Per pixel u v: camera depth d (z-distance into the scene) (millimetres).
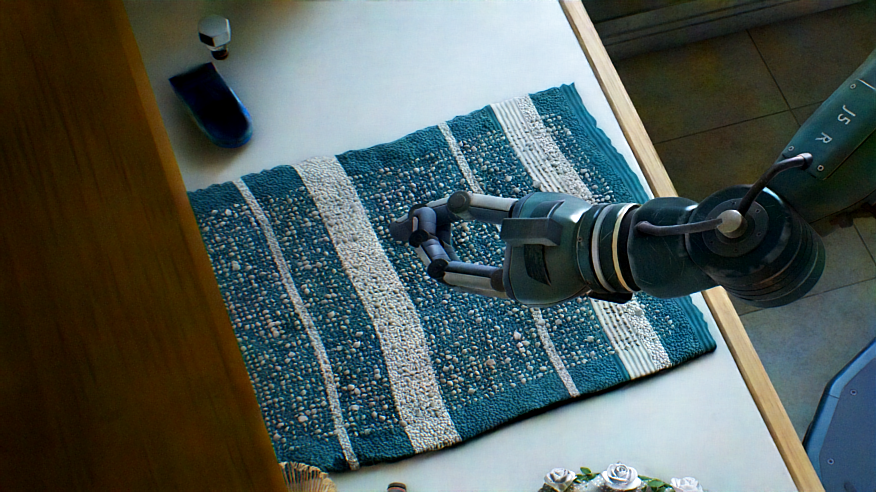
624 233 1100
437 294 1408
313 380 1361
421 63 1529
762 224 1058
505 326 1397
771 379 2386
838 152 1063
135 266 409
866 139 1065
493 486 1331
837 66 2665
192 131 1479
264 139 1479
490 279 1135
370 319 1394
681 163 2558
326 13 1550
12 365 395
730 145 2579
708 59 2657
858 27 2705
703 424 1367
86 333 400
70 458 384
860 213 1085
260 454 387
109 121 429
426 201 1452
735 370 1393
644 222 1083
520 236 1106
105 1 448
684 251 1075
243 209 1436
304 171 1457
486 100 1512
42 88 433
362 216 1441
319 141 1481
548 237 1101
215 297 408
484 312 1402
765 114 2611
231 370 397
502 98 1514
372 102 1505
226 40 1490
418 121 1497
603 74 1532
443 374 1371
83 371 395
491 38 1547
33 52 439
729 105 2616
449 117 1501
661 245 1080
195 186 1451
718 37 2680
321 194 1449
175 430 389
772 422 1370
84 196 418
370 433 1340
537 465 1342
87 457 384
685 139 2580
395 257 1422
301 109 1497
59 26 443
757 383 1387
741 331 1410
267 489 383
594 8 2534
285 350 1375
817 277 1097
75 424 388
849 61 2671
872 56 1093
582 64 1538
